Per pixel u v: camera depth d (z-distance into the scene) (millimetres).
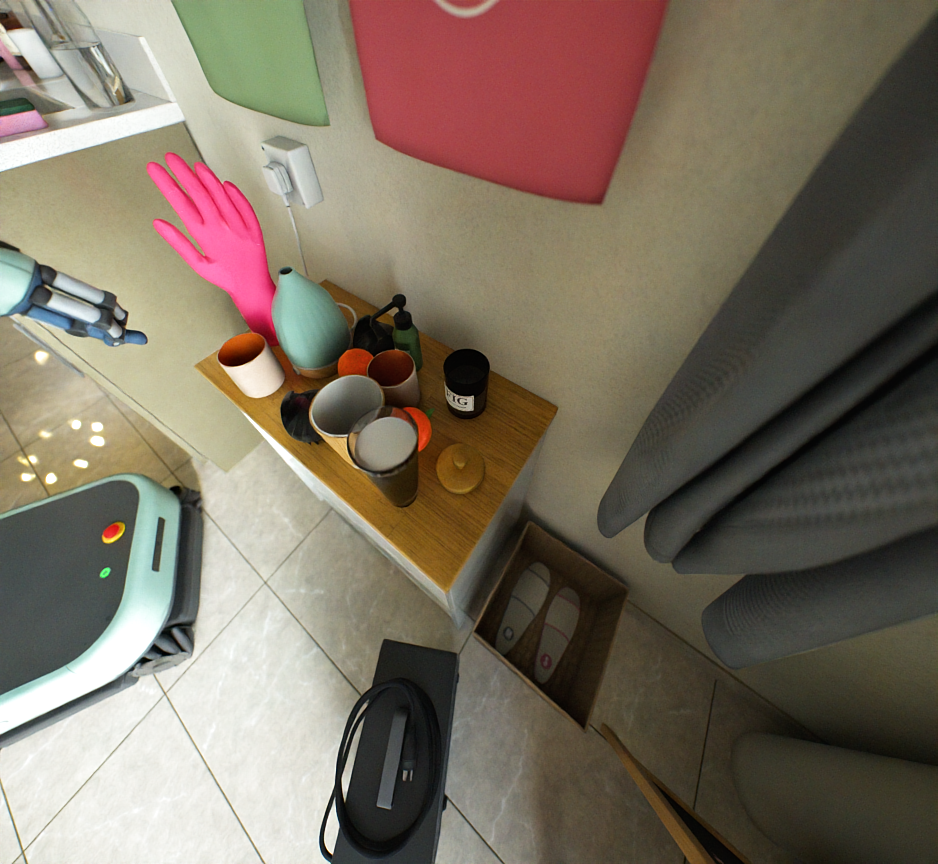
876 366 181
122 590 748
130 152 681
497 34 241
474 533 450
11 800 744
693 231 307
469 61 261
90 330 412
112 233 709
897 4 186
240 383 550
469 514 465
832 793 551
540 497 833
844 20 199
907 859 448
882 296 150
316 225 680
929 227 131
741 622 340
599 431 551
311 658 888
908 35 190
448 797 742
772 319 231
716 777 756
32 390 1436
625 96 227
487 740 794
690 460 267
